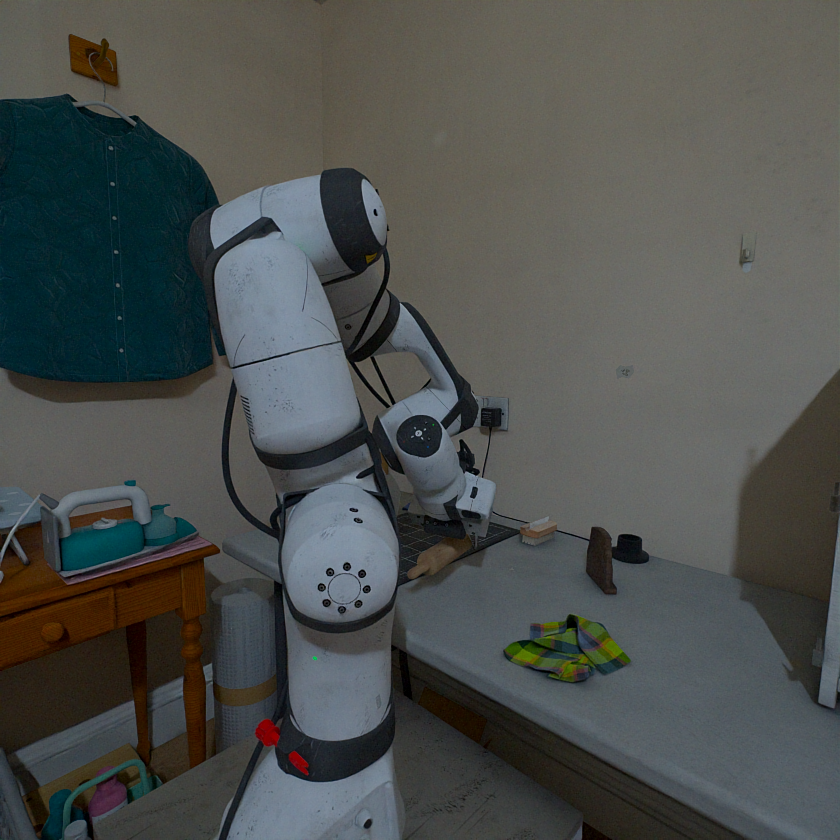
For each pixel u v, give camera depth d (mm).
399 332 726
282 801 504
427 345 770
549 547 1157
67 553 942
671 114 1046
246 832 496
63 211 1187
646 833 1190
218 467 1613
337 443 500
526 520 1361
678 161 1045
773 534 990
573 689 668
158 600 1081
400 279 1592
